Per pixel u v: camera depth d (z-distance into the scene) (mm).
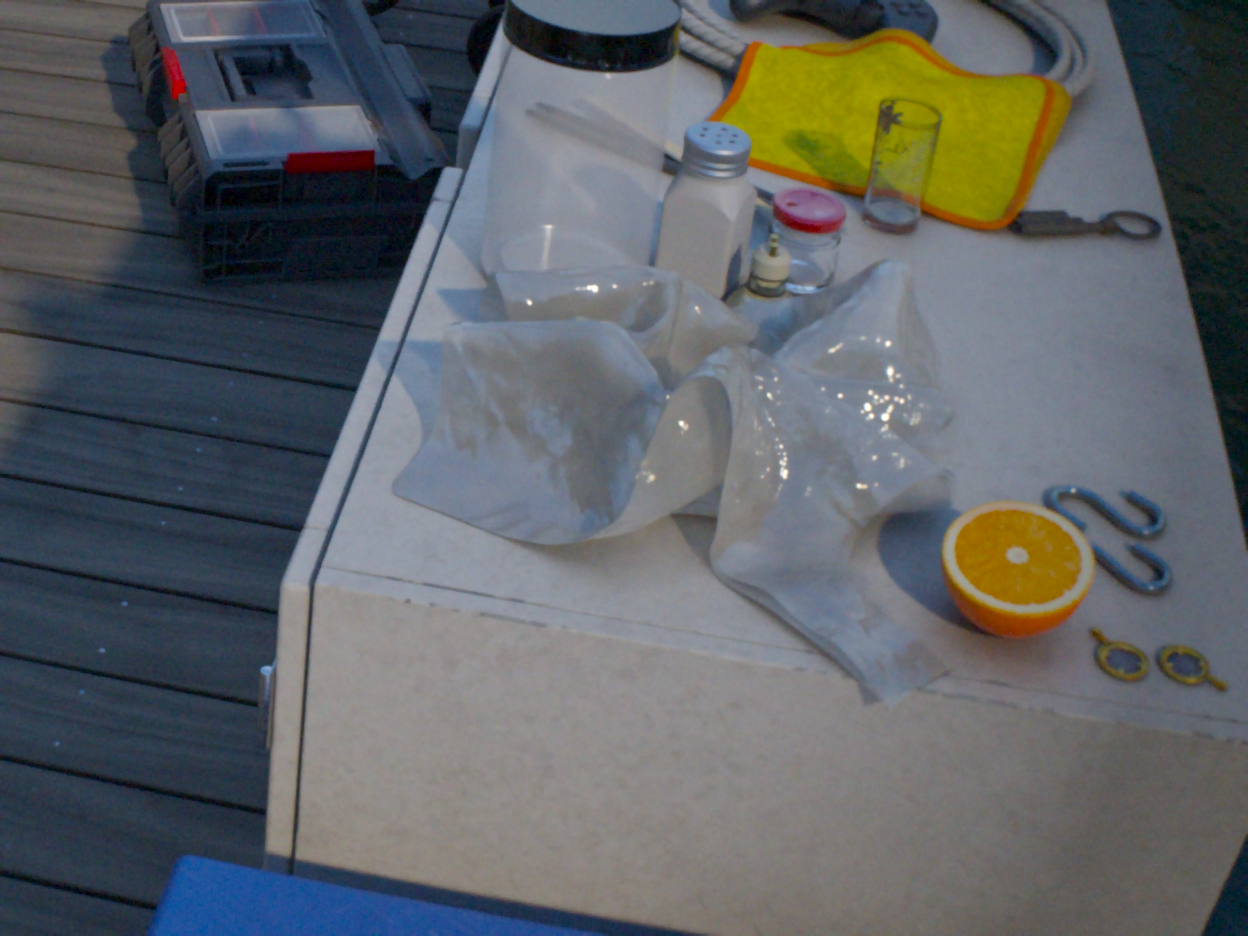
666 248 1251
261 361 2675
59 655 2200
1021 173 1412
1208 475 1122
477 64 3325
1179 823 971
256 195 2784
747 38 1585
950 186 1380
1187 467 1128
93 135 3173
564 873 1082
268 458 2504
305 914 1003
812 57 1486
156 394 2607
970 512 1015
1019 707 959
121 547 2354
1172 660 984
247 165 2757
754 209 1338
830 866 1038
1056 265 1315
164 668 2190
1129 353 1228
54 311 2756
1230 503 1100
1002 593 973
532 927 999
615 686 1010
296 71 3040
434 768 1065
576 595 1020
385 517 1066
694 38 1535
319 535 1064
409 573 1030
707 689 997
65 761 2069
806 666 980
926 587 1032
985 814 997
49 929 1886
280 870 1136
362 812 1093
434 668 1030
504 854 1085
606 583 1028
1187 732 942
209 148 2791
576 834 1066
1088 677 976
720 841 1046
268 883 1019
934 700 968
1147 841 981
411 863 1104
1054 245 1337
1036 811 988
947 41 1609
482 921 1002
